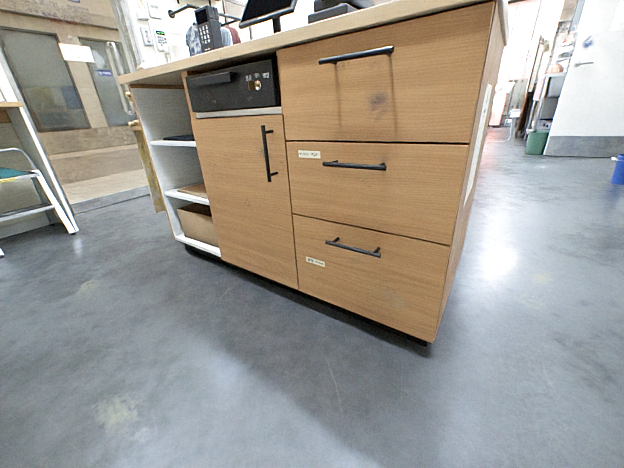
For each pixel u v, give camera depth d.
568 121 3.055
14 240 1.835
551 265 1.199
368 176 0.678
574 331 0.863
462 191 0.597
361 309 0.861
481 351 0.816
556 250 1.310
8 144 1.837
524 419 0.638
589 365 0.753
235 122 0.876
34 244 1.753
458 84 0.504
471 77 0.490
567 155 3.164
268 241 1.006
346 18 0.562
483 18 0.452
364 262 0.785
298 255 0.939
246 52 0.736
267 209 0.943
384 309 0.807
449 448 0.594
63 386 0.792
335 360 0.817
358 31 0.585
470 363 0.781
